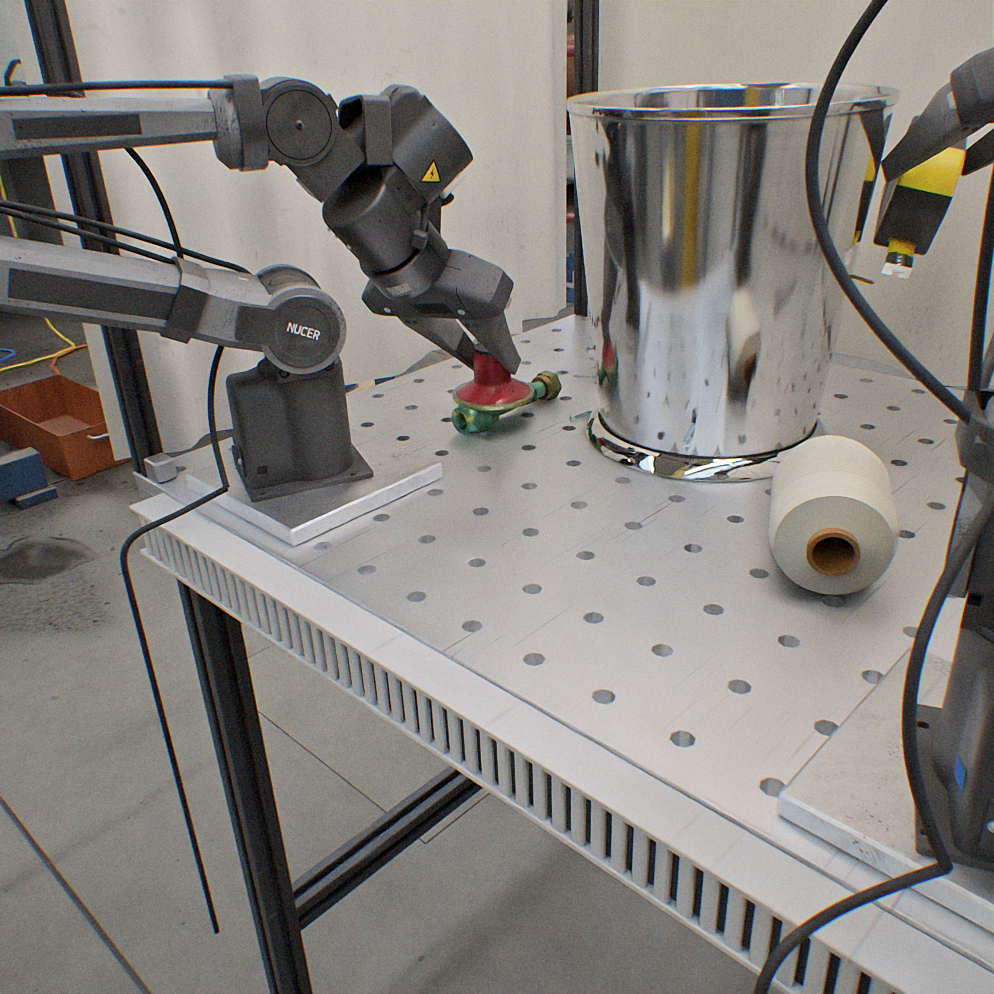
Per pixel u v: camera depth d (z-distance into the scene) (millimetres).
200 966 1210
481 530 668
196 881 1331
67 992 1184
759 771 445
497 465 765
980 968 353
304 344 654
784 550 565
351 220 646
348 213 651
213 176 774
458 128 956
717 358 681
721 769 447
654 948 1207
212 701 882
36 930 1268
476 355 814
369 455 758
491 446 800
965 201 818
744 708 486
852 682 501
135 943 1244
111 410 785
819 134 354
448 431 833
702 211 627
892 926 371
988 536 348
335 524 677
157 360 777
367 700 567
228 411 850
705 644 536
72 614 1965
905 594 574
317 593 607
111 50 686
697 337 675
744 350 676
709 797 432
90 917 1288
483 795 1458
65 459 2524
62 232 713
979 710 361
